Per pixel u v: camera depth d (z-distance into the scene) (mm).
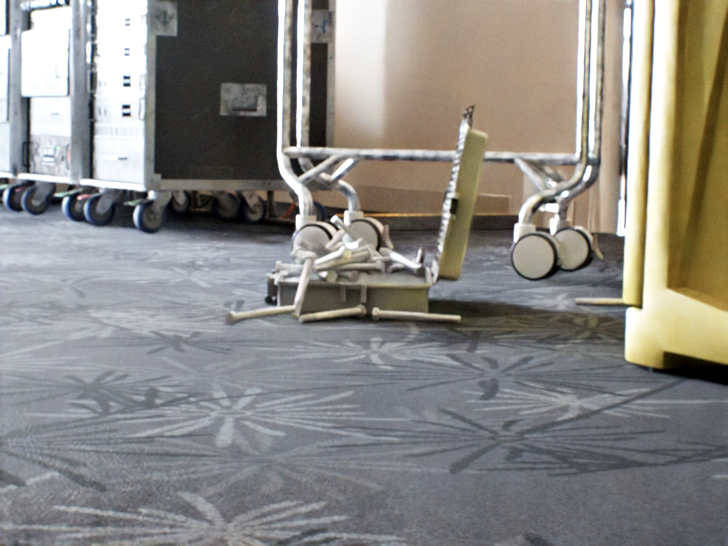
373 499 1520
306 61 4246
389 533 1392
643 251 2388
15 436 1788
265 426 1882
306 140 4263
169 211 6401
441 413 1995
